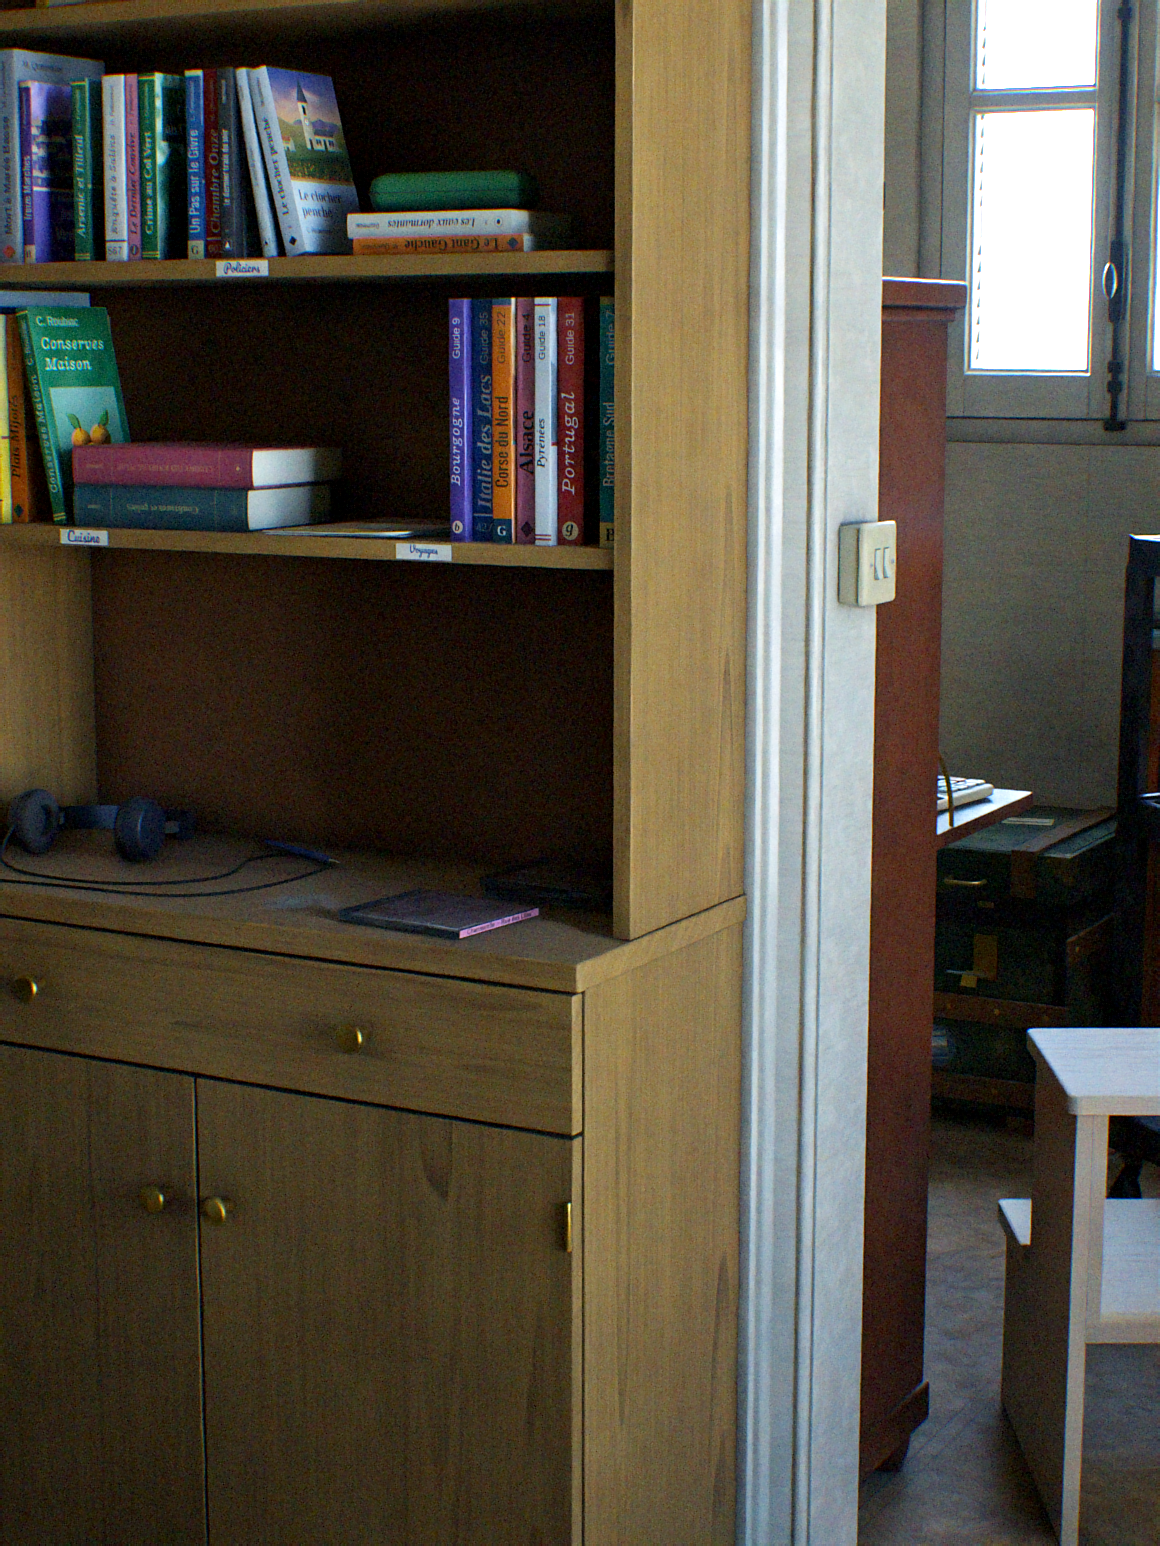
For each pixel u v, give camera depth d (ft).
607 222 8.290
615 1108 7.696
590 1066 7.537
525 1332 7.669
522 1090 7.552
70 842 9.223
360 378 8.827
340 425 8.893
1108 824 15.245
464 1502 7.868
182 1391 8.354
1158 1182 13.777
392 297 8.719
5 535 8.667
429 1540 7.954
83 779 9.570
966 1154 14.268
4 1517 8.830
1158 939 14.476
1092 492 15.936
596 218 8.307
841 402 8.160
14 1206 8.596
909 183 16.220
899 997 9.674
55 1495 8.697
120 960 8.220
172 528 8.380
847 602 8.235
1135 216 15.642
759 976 8.393
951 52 16.051
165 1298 8.332
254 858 8.900
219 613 9.256
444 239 7.772
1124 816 12.505
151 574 9.379
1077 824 15.080
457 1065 7.650
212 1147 8.147
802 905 8.330
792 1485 8.655
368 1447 8.017
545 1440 7.690
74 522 8.674
